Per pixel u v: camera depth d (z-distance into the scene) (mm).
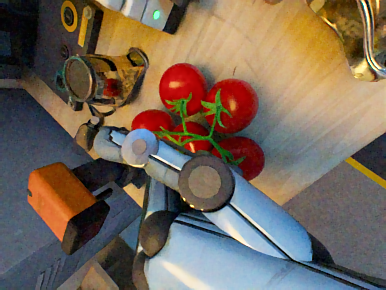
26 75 466
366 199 950
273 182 250
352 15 169
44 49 371
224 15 219
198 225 68
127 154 86
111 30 302
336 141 204
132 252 1085
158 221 71
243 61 224
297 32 192
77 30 313
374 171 898
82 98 244
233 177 78
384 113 180
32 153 413
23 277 329
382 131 184
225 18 219
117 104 285
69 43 332
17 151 400
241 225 64
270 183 252
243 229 64
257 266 57
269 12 198
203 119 271
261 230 63
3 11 315
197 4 229
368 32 123
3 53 473
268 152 241
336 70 187
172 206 80
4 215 311
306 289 53
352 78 183
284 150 231
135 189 392
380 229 961
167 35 259
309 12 184
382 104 179
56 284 549
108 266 977
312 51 191
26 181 365
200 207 73
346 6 169
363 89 182
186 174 77
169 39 259
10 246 287
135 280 78
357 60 162
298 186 236
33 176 218
